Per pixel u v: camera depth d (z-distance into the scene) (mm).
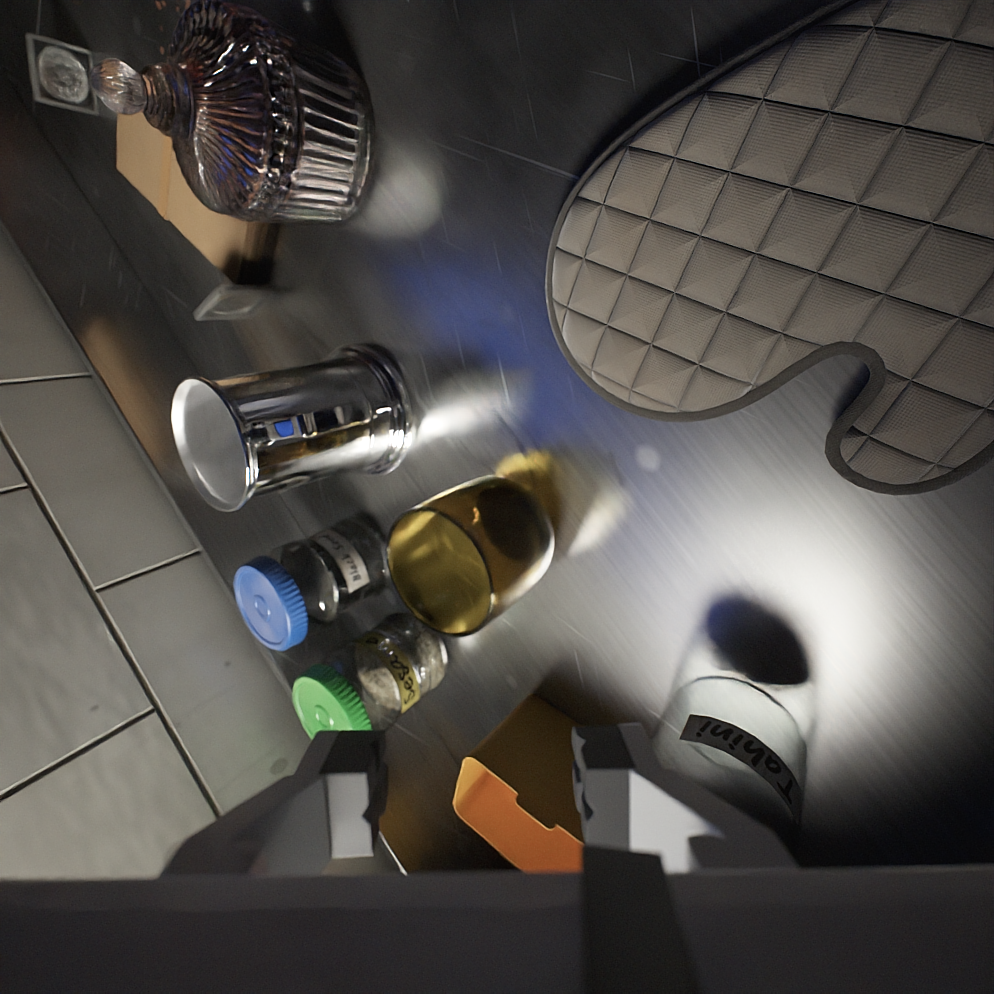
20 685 336
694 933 56
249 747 391
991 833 239
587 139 256
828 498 239
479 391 336
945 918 57
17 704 330
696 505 275
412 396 372
